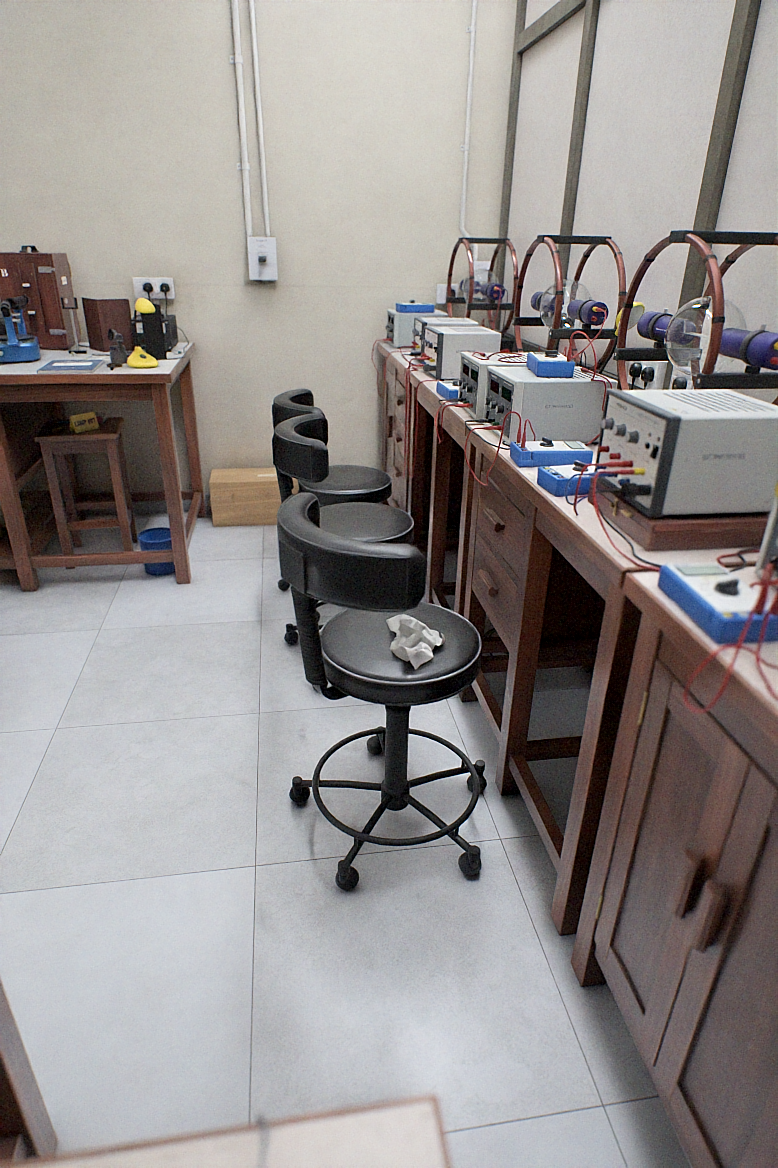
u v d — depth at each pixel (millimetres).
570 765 1970
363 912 1522
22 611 2719
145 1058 1241
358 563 1196
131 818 1756
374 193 3231
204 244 3215
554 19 2625
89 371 2536
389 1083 1212
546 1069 1238
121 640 2537
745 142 1653
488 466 1831
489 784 1893
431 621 1581
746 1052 877
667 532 1116
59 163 2995
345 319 3455
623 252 2251
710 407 1118
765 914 827
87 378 2523
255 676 2343
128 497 3253
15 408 2858
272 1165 517
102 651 2466
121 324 3003
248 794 1841
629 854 1148
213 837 1706
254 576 3046
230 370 3476
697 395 1210
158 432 2670
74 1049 1253
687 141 1879
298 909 1526
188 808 1791
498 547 1767
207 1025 1296
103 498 3560
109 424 3001
